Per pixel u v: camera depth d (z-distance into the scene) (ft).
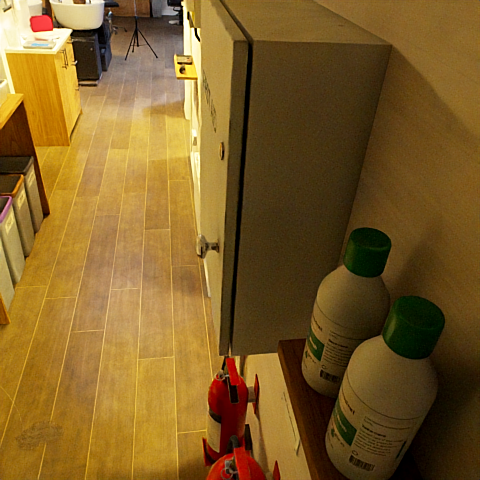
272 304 2.047
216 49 1.765
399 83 1.379
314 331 1.441
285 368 1.650
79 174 12.781
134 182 12.591
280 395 3.172
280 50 1.367
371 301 1.295
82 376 7.260
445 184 1.169
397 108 1.397
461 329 1.128
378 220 1.557
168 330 8.175
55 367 7.372
